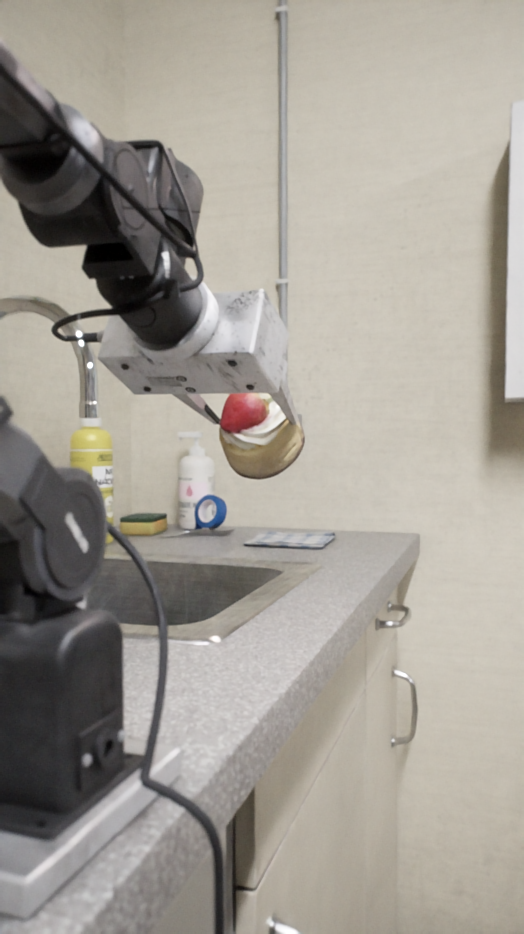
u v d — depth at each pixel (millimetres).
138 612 1089
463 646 1366
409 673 1399
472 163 1318
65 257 1321
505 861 1363
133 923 319
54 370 1292
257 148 1440
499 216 1309
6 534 314
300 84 1407
